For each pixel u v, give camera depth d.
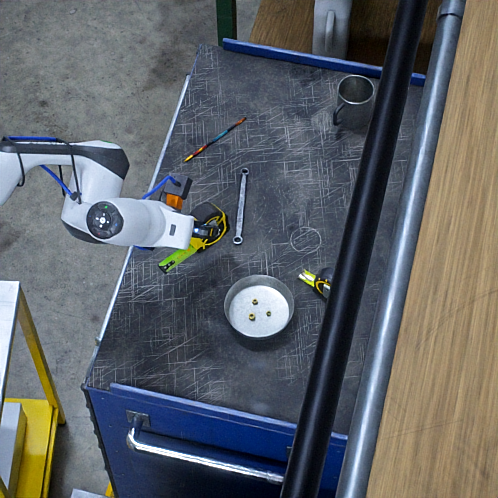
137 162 3.942
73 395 3.539
